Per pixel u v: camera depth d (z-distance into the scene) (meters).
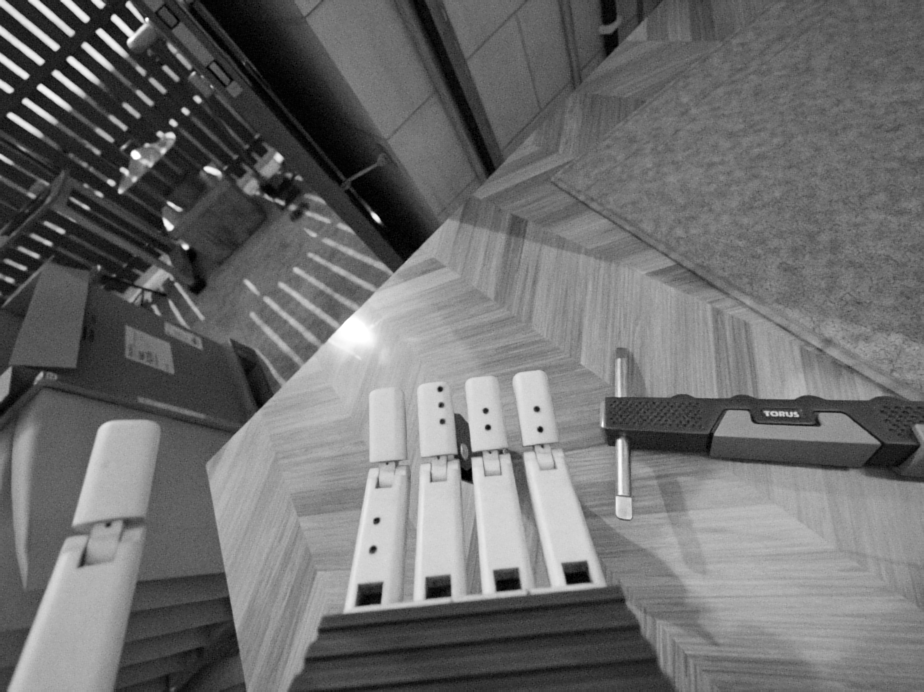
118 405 0.990
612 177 0.408
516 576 0.108
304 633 0.325
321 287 1.861
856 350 0.244
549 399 0.140
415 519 0.329
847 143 0.311
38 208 1.896
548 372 0.338
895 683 0.181
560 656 0.070
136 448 0.105
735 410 0.234
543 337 0.357
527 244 0.423
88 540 0.092
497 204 0.479
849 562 0.206
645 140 0.412
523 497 0.297
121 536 0.097
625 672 0.067
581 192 0.418
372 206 1.672
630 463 0.249
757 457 0.235
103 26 2.132
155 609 0.885
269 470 0.437
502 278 0.416
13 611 0.636
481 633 0.077
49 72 2.091
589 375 0.320
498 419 0.138
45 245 2.473
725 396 0.268
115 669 0.078
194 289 2.446
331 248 1.996
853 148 0.307
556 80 0.937
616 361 0.305
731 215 0.326
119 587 0.085
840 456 0.212
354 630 0.083
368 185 1.332
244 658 0.339
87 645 0.076
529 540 0.281
